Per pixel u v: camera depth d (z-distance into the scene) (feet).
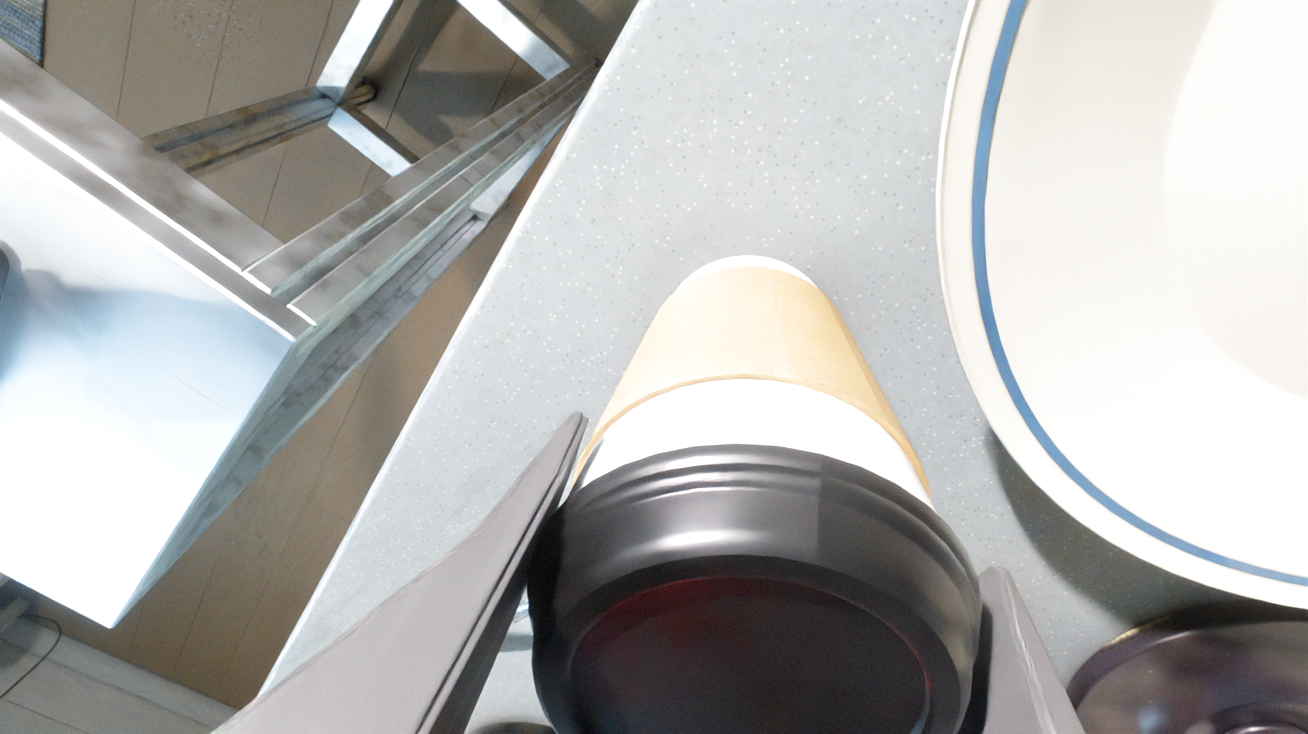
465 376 0.660
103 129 1.002
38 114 0.943
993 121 0.416
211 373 1.035
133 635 6.527
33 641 6.516
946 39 0.460
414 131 3.612
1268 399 0.539
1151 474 0.547
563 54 2.949
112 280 0.969
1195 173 0.465
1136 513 0.553
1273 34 0.419
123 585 1.355
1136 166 0.460
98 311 1.001
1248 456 0.549
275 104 2.804
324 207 3.911
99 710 6.438
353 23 2.930
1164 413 0.536
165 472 1.165
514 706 0.945
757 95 0.494
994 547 0.685
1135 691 0.727
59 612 6.481
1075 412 0.524
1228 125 0.447
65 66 3.674
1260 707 0.682
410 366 4.421
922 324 0.570
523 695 0.928
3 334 1.049
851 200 0.525
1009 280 0.473
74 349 1.046
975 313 0.479
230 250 1.016
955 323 0.481
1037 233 0.464
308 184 3.849
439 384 0.669
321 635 0.917
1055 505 0.649
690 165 0.527
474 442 0.702
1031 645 0.306
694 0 0.468
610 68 0.498
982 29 0.388
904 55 0.468
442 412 0.687
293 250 1.095
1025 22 0.388
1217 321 0.516
